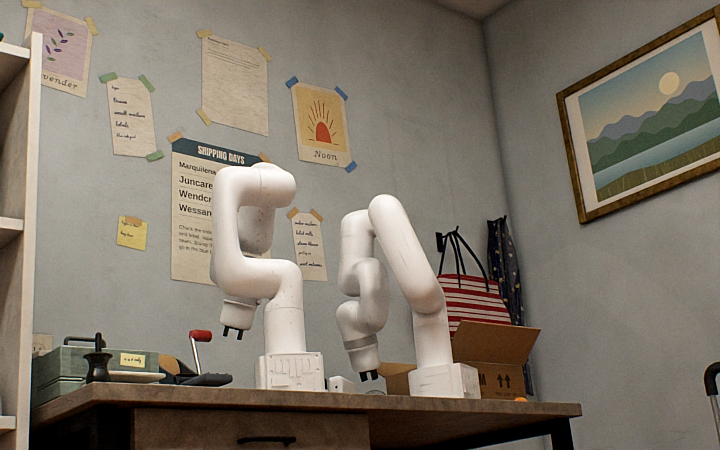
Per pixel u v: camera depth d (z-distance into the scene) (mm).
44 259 2134
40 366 1780
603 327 2854
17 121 1833
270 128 2682
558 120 3119
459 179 3126
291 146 2709
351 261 2142
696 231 2649
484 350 2188
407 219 2058
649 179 2787
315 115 2806
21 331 1640
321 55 2907
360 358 2111
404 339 2742
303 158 2721
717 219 2602
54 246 2159
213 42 2650
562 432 2140
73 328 2124
